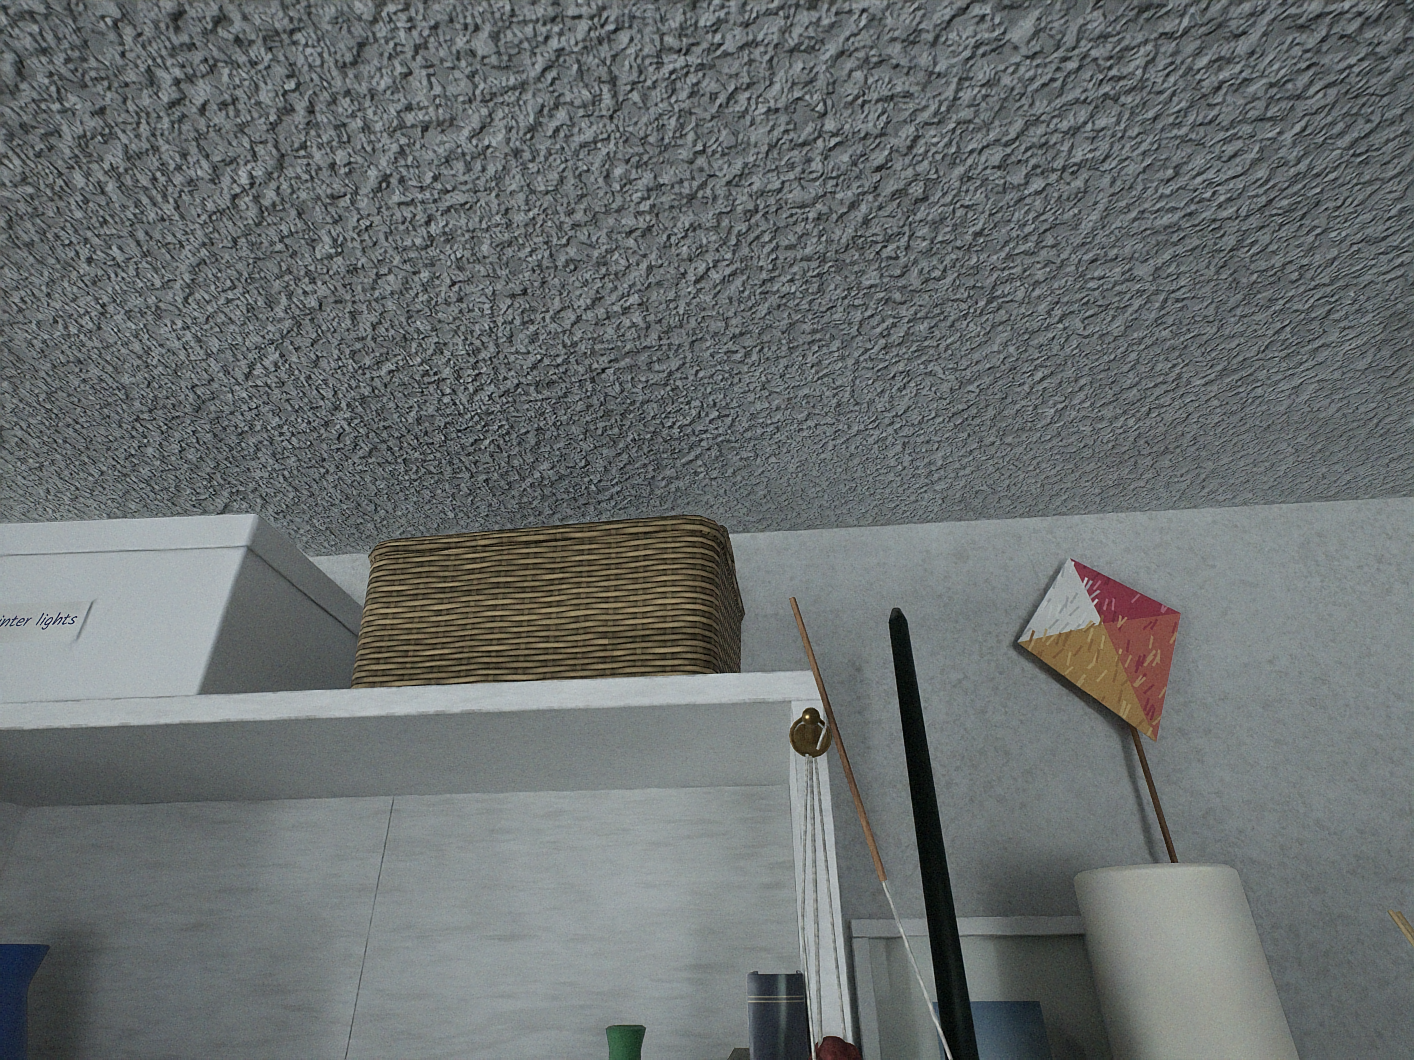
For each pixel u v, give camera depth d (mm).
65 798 727
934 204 489
